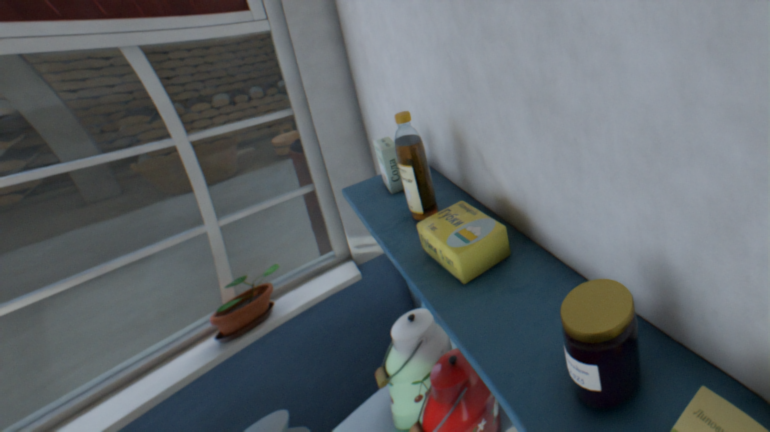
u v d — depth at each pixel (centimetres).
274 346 151.9
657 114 51.6
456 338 61.6
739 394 50.5
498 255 76.4
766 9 38.9
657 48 49.2
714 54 43.9
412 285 73.2
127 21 126.9
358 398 171.2
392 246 83.1
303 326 155.5
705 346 55.0
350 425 117.2
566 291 69.2
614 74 55.4
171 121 133.6
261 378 152.1
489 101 82.2
